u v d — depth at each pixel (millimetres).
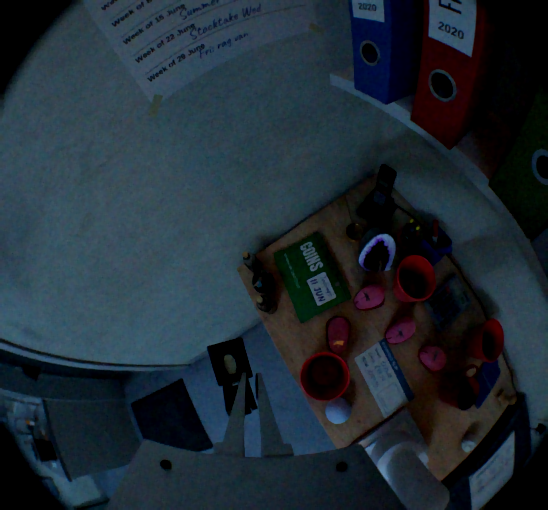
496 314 335
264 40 198
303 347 494
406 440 271
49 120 99
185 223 407
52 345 345
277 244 621
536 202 63
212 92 236
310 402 436
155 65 158
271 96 288
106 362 630
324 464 71
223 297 762
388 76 154
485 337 331
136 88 167
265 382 1128
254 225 543
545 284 70
